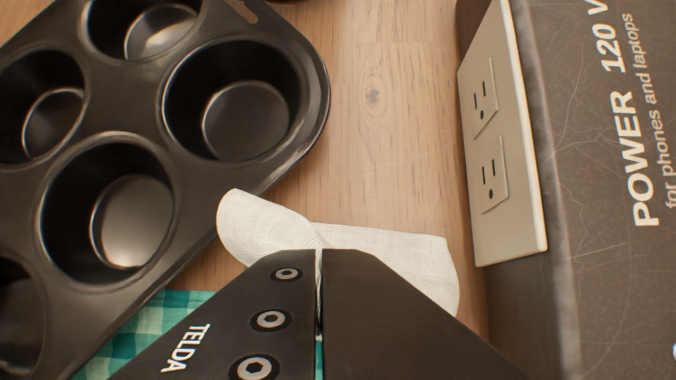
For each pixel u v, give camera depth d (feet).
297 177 0.706
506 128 0.524
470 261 0.677
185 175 0.595
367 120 0.738
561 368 0.409
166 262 0.560
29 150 0.700
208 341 0.227
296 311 0.262
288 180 0.704
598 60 0.491
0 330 0.612
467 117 0.690
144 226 0.670
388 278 0.316
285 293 0.286
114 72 0.639
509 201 0.519
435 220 0.693
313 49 0.655
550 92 0.476
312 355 0.216
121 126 0.613
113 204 0.678
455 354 0.221
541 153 0.463
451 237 0.686
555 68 0.485
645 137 0.465
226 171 0.598
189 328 0.239
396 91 0.755
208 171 0.597
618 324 0.407
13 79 0.667
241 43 0.673
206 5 0.680
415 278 0.532
